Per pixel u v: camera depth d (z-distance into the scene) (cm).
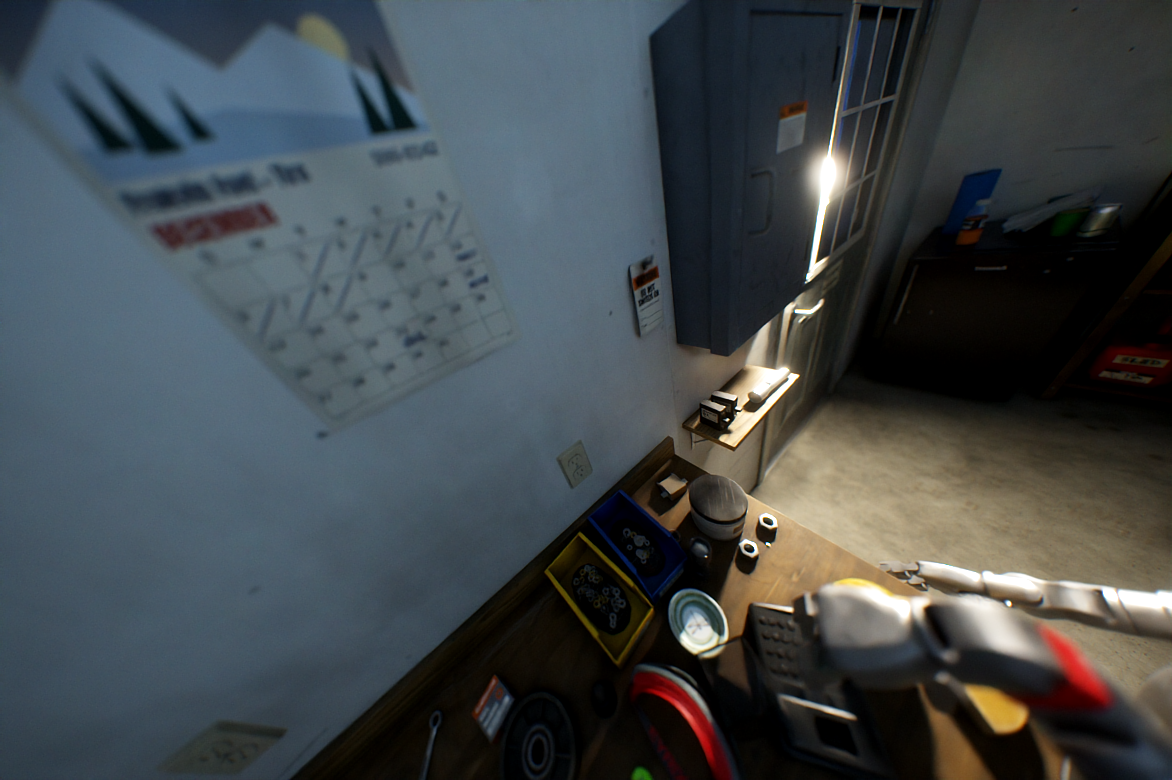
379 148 26.9
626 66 38.6
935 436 142.7
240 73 21.0
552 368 47.6
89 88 17.8
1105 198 123.5
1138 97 108.2
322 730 43.5
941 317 144.2
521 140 34.0
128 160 19.5
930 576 52.7
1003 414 141.0
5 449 20.2
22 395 20.0
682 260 53.6
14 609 22.6
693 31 35.0
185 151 20.7
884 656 24.7
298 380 28.8
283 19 21.4
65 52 17.0
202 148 21.1
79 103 17.8
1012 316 126.6
